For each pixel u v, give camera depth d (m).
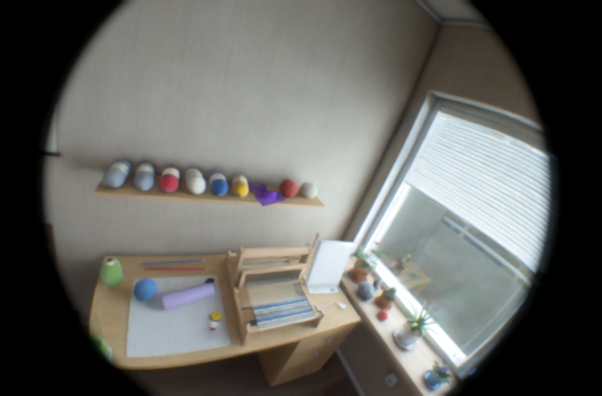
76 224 0.949
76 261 1.030
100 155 0.869
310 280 1.365
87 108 0.764
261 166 1.220
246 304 1.130
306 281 1.369
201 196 0.976
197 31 0.803
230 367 1.432
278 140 1.183
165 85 0.854
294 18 0.916
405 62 1.252
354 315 1.301
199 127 0.993
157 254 1.226
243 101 1.014
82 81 0.707
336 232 1.788
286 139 1.199
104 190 0.781
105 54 0.704
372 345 1.473
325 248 1.321
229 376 1.375
